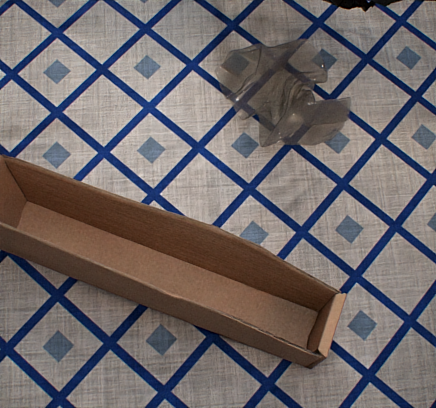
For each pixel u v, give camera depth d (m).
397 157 0.749
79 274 0.655
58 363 0.662
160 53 0.776
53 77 0.760
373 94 0.772
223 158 0.739
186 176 0.730
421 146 0.755
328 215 0.724
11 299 0.680
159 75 0.767
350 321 0.689
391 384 0.671
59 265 0.652
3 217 0.659
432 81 0.782
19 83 0.756
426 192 0.738
